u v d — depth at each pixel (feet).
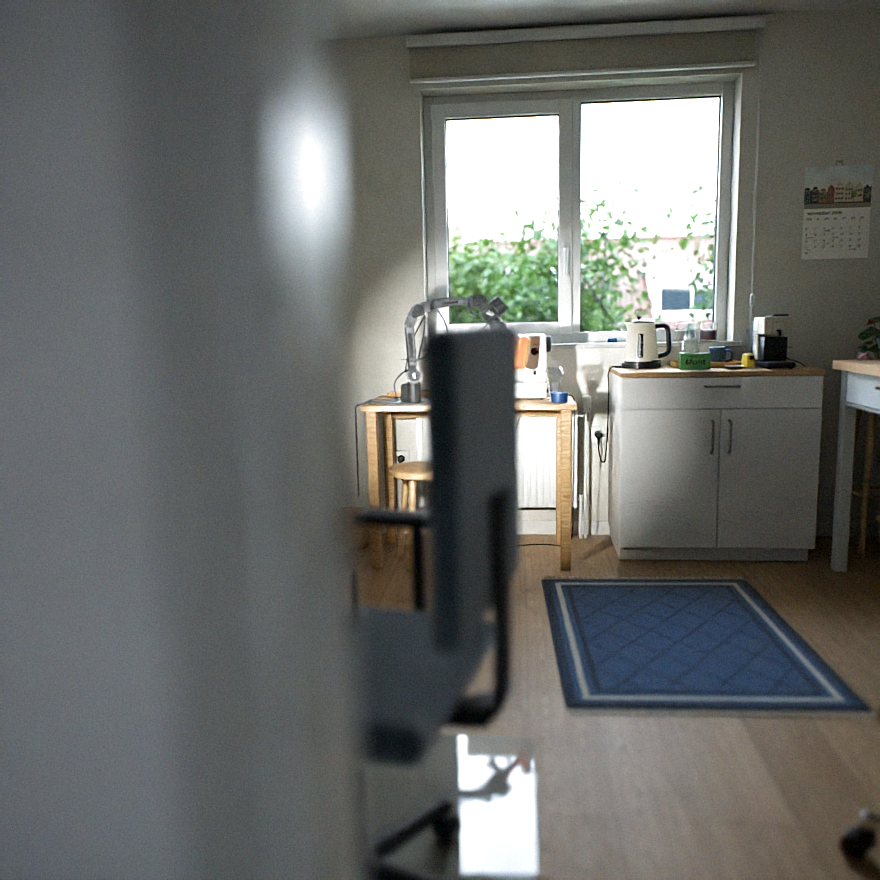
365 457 13.413
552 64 11.997
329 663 1.452
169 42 1.134
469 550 3.674
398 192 12.690
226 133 1.166
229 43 1.145
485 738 6.869
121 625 1.333
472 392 3.653
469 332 3.657
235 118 1.161
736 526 11.413
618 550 11.943
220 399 1.229
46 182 1.230
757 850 5.363
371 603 10.218
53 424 1.290
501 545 4.047
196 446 1.224
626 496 11.503
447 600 3.549
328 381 1.457
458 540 3.530
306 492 1.303
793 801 5.892
